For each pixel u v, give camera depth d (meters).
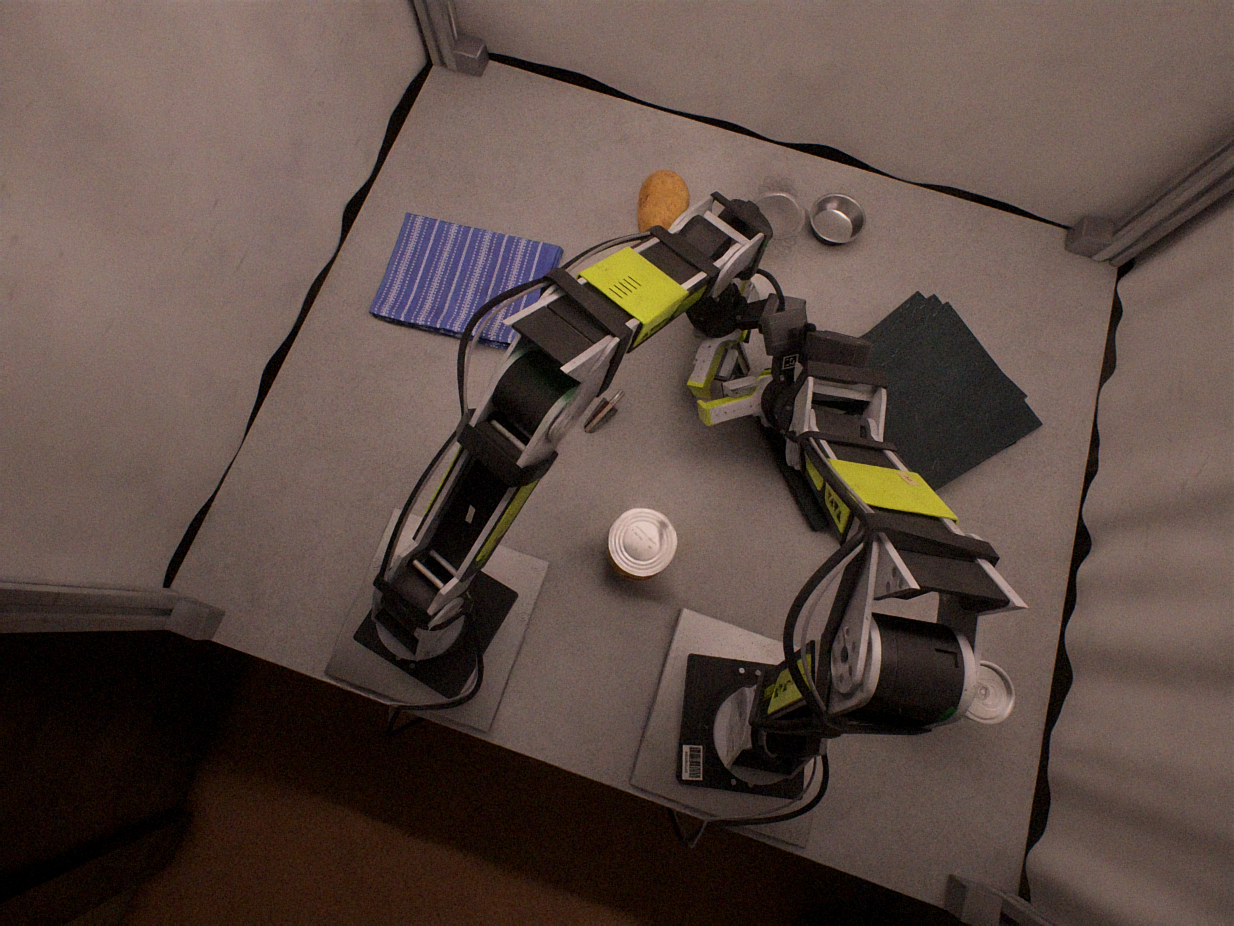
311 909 1.331
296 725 1.417
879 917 1.340
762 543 0.792
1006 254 0.897
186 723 1.290
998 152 0.845
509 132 0.933
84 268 0.550
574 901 1.342
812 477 0.499
